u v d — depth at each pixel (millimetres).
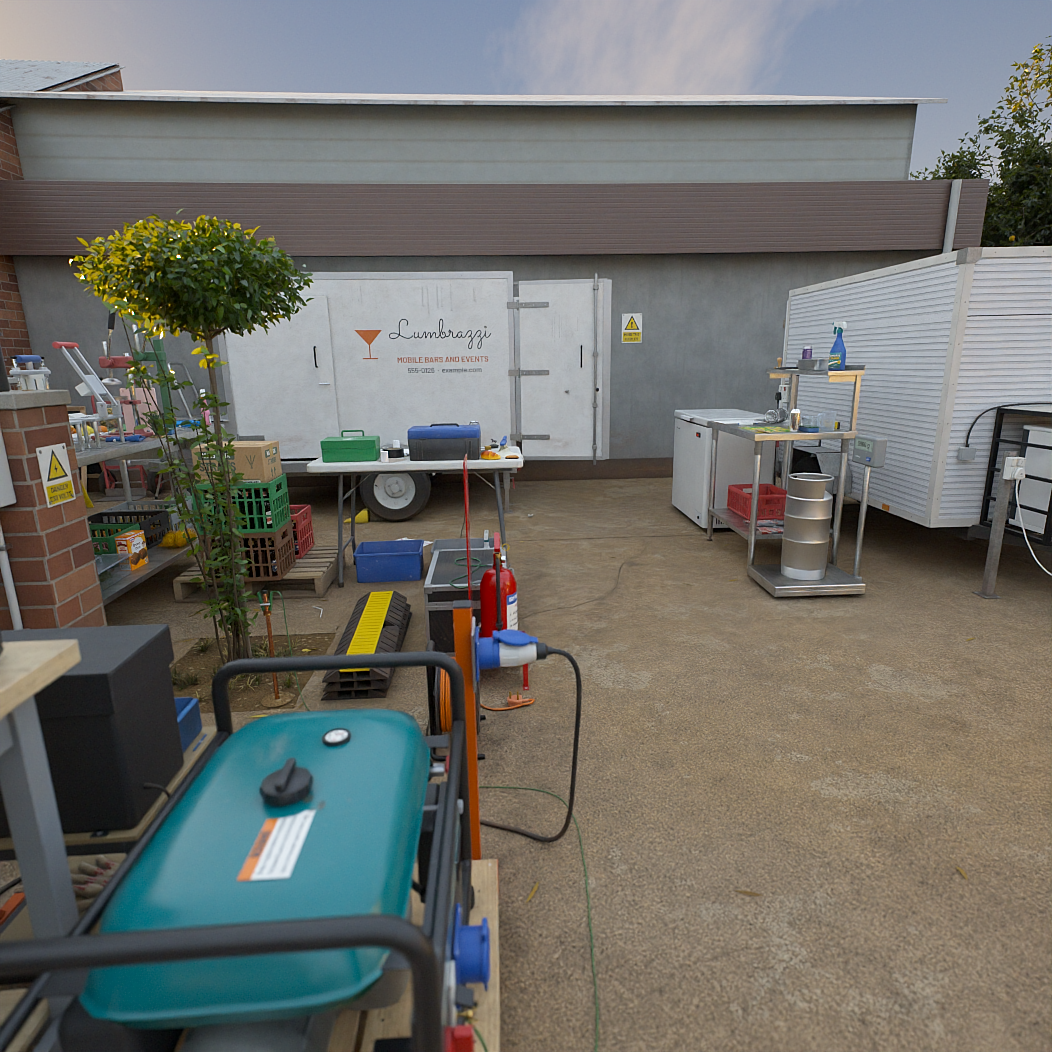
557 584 3903
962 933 1534
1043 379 3641
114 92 7504
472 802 1624
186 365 6755
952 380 3609
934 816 1914
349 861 893
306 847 916
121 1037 830
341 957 802
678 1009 1362
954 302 3555
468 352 5340
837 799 1988
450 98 7295
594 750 2247
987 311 3535
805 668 2813
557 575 4065
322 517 5688
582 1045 1294
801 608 3477
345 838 933
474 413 5459
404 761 1126
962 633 3145
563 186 6300
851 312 4562
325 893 843
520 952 1494
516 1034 1317
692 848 1797
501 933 1543
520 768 2155
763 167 6995
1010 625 3230
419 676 2793
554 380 5386
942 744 2261
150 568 3497
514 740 2313
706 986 1410
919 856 1764
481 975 971
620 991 1401
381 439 5466
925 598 3596
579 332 5277
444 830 1069
